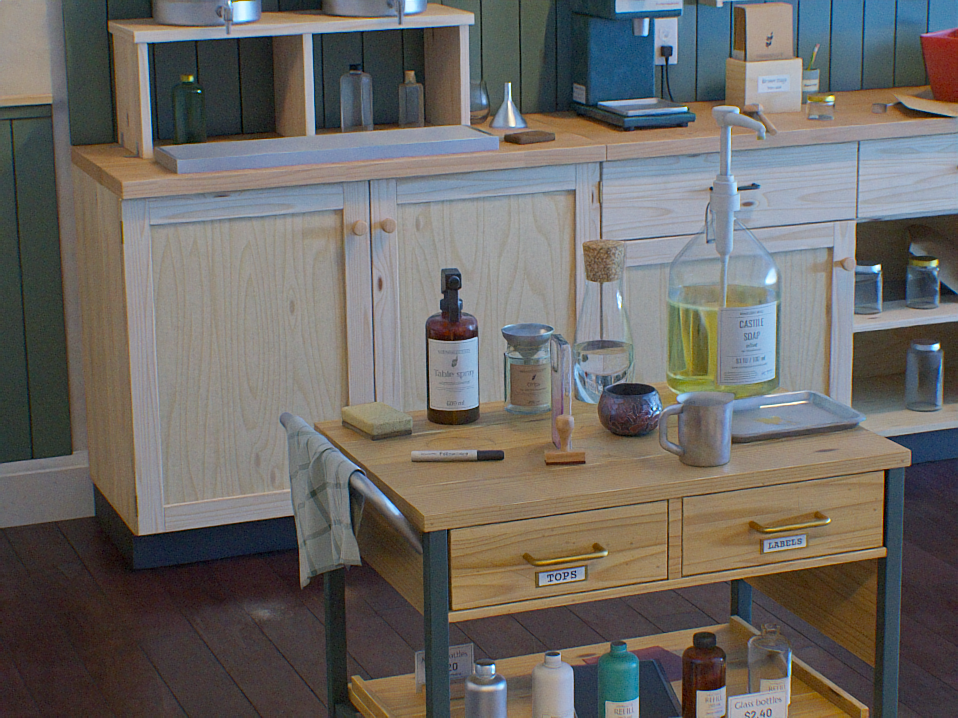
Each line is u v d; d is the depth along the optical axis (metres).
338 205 5.117
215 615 4.928
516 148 5.250
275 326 5.135
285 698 4.483
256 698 4.485
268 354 5.144
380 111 5.616
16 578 5.173
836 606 3.273
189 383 5.092
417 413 3.294
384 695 3.315
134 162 5.135
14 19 5.285
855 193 5.592
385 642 4.762
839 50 6.039
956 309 5.875
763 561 3.045
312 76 5.275
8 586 5.123
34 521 5.549
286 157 5.054
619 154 5.306
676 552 2.994
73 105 5.341
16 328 5.436
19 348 5.449
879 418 5.903
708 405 3.068
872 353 6.294
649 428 3.155
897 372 6.337
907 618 4.854
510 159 5.210
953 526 5.433
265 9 5.455
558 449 3.049
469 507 2.872
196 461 5.139
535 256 5.329
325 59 5.537
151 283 5.002
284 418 3.155
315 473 2.998
